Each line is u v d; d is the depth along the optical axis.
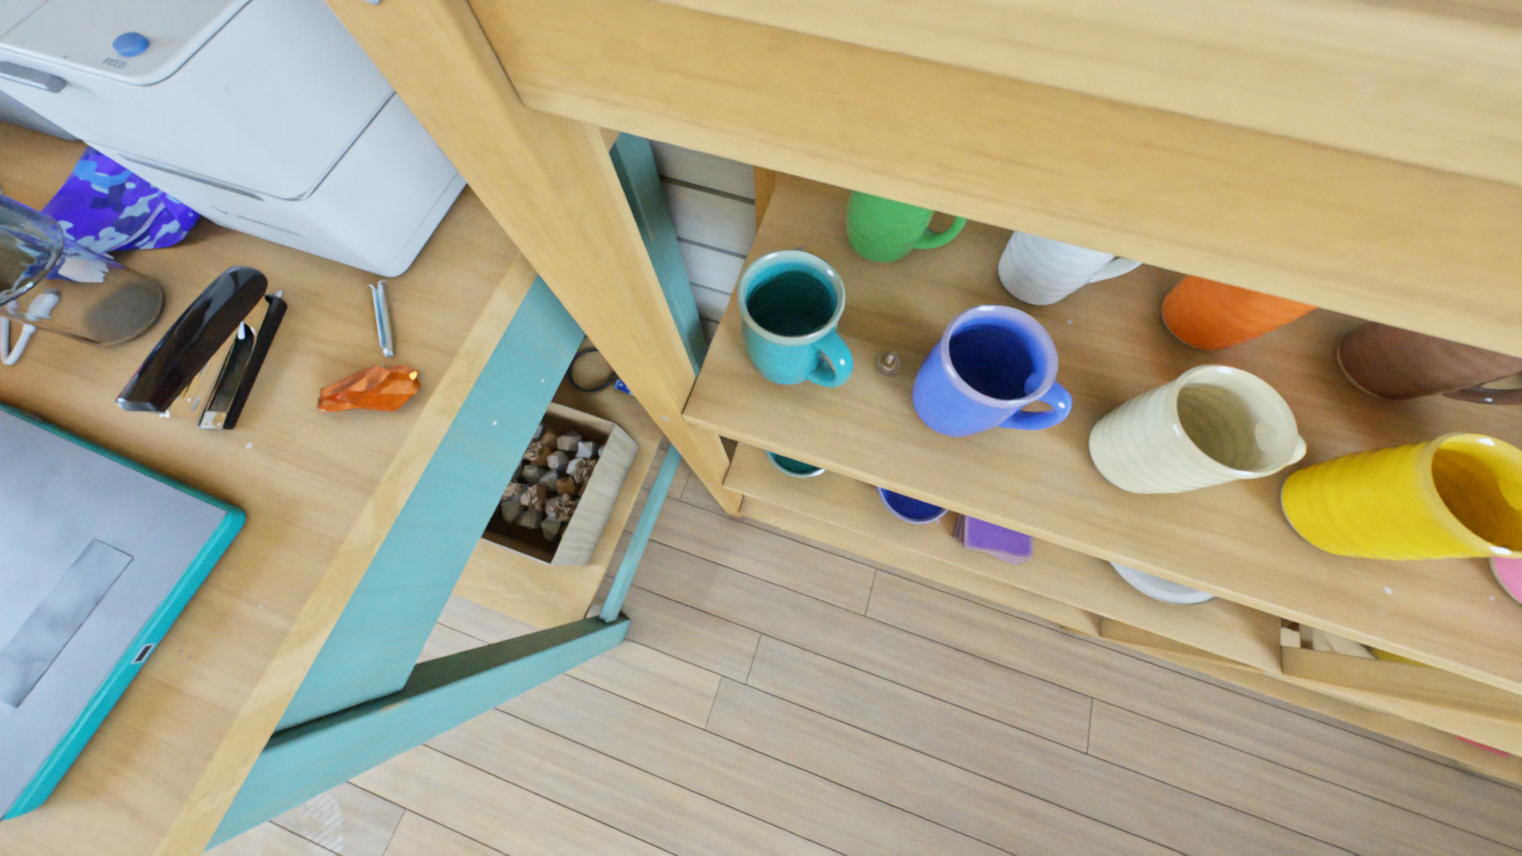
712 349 0.402
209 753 0.257
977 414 0.312
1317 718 1.027
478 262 0.362
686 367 0.362
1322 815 0.971
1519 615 0.327
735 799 0.990
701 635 1.094
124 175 0.388
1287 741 1.014
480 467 0.446
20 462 0.300
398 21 0.112
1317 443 0.369
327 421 0.320
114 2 0.227
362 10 0.113
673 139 0.128
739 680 1.063
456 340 0.340
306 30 0.256
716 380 0.393
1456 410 0.377
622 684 1.063
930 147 0.106
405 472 0.322
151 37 0.219
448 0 0.107
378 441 0.315
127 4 0.227
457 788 1.001
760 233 0.442
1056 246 0.346
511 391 0.456
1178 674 1.058
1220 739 1.016
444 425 0.343
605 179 0.186
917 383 0.357
